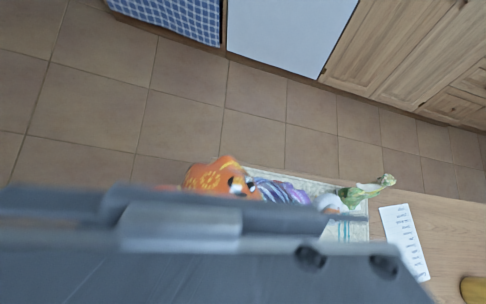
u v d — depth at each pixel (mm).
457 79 1437
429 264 577
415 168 1755
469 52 1269
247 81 1409
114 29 1201
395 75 1409
